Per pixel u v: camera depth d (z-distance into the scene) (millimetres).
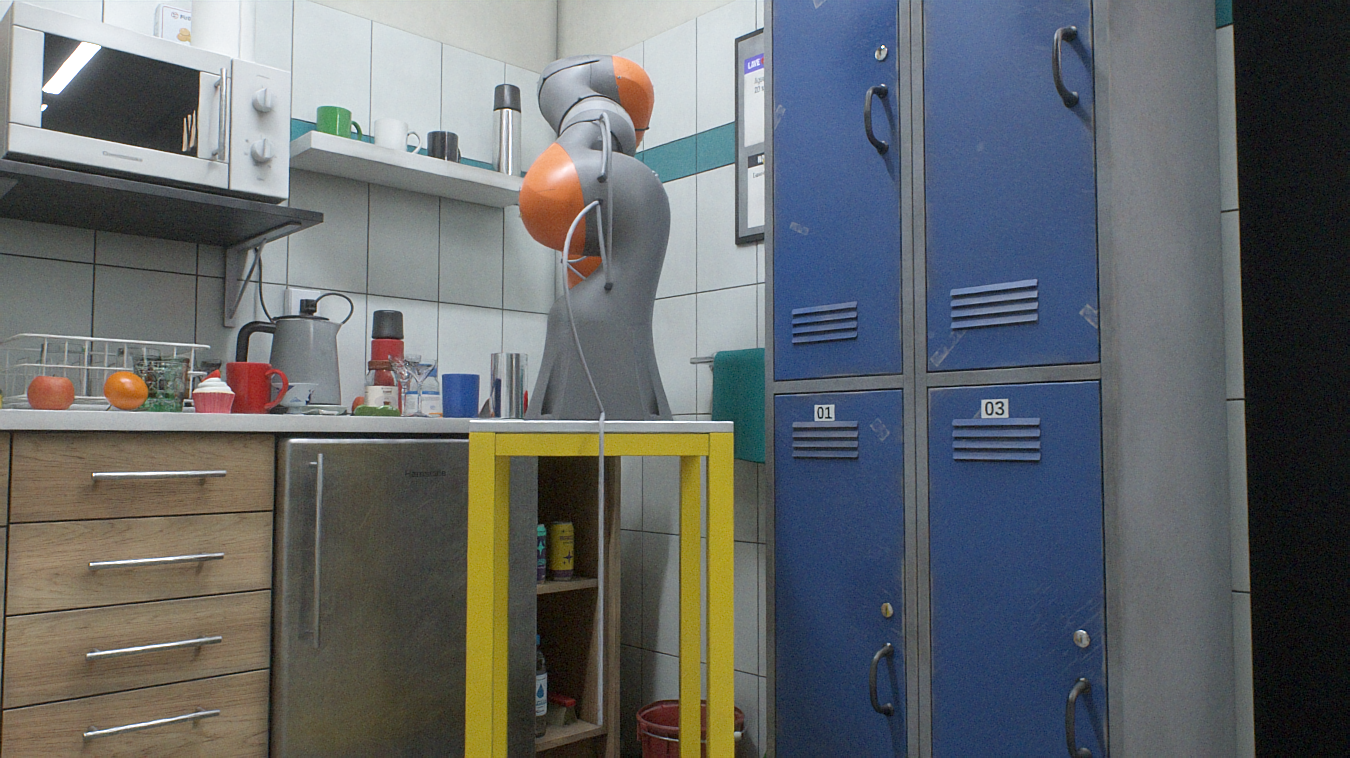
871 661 1465
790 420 1645
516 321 2751
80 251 2014
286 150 1910
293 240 2321
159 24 2012
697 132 2443
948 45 1453
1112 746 1243
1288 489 1481
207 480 1685
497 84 2737
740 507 2290
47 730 1510
